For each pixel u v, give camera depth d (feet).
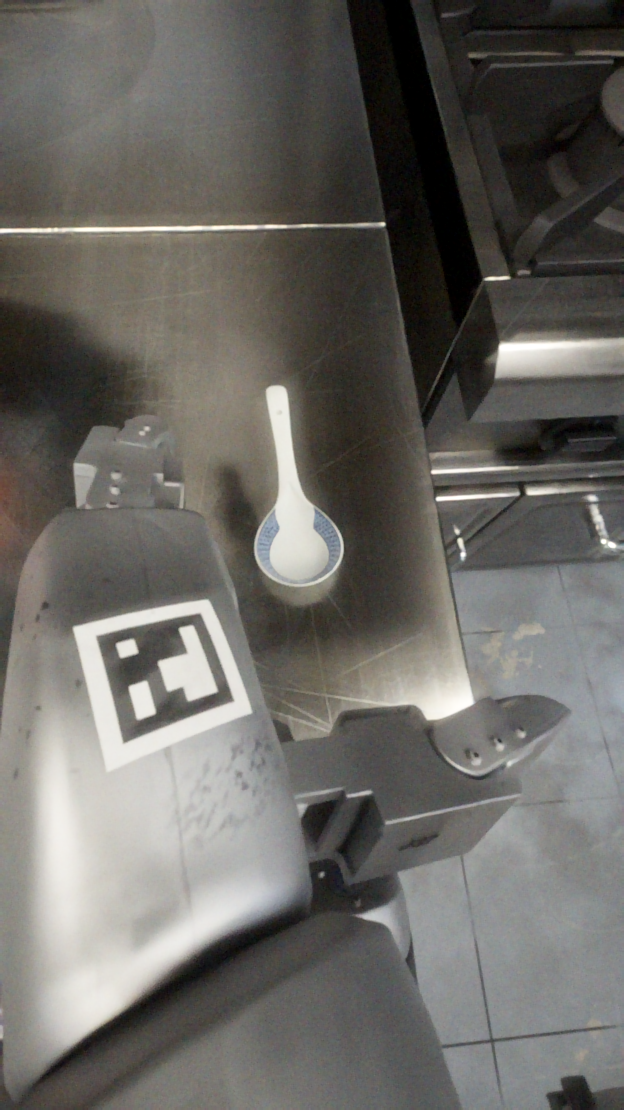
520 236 0.917
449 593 0.790
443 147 1.107
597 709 3.333
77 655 0.178
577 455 1.414
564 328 0.903
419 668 0.746
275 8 1.378
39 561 0.221
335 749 0.266
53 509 0.817
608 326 0.908
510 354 0.897
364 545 0.815
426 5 1.267
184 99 1.220
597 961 2.833
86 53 1.270
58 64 1.249
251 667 0.220
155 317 0.972
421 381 1.383
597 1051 2.692
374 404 0.917
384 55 1.573
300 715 0.716
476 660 3.420
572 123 1.391
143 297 0.989
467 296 1.020
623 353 0.914
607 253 0.938
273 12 1.370
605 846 3.041
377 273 1.036
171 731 0.174
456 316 1.088
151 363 0.932
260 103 1.226
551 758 3.210
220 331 0.965
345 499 0.844
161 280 1.007
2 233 1.047
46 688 0.169
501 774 0.295
